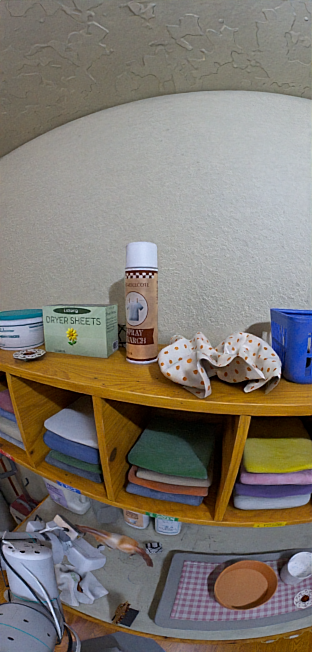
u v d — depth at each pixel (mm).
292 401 254
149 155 526
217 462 485
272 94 381
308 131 381
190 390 309
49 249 656
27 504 765
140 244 398
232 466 282
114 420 377
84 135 569
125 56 300
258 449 368
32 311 569
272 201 459
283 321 330
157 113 495
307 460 300
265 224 475
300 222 446
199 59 305
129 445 451
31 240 675
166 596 278
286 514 281
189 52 282
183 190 518
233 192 484
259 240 485
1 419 496
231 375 304
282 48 185
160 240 555
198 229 524
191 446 443
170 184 525
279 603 164
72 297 652
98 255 609
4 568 165
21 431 411
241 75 340
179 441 466
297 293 475
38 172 637
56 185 621
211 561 398
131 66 342
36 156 633
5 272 732
